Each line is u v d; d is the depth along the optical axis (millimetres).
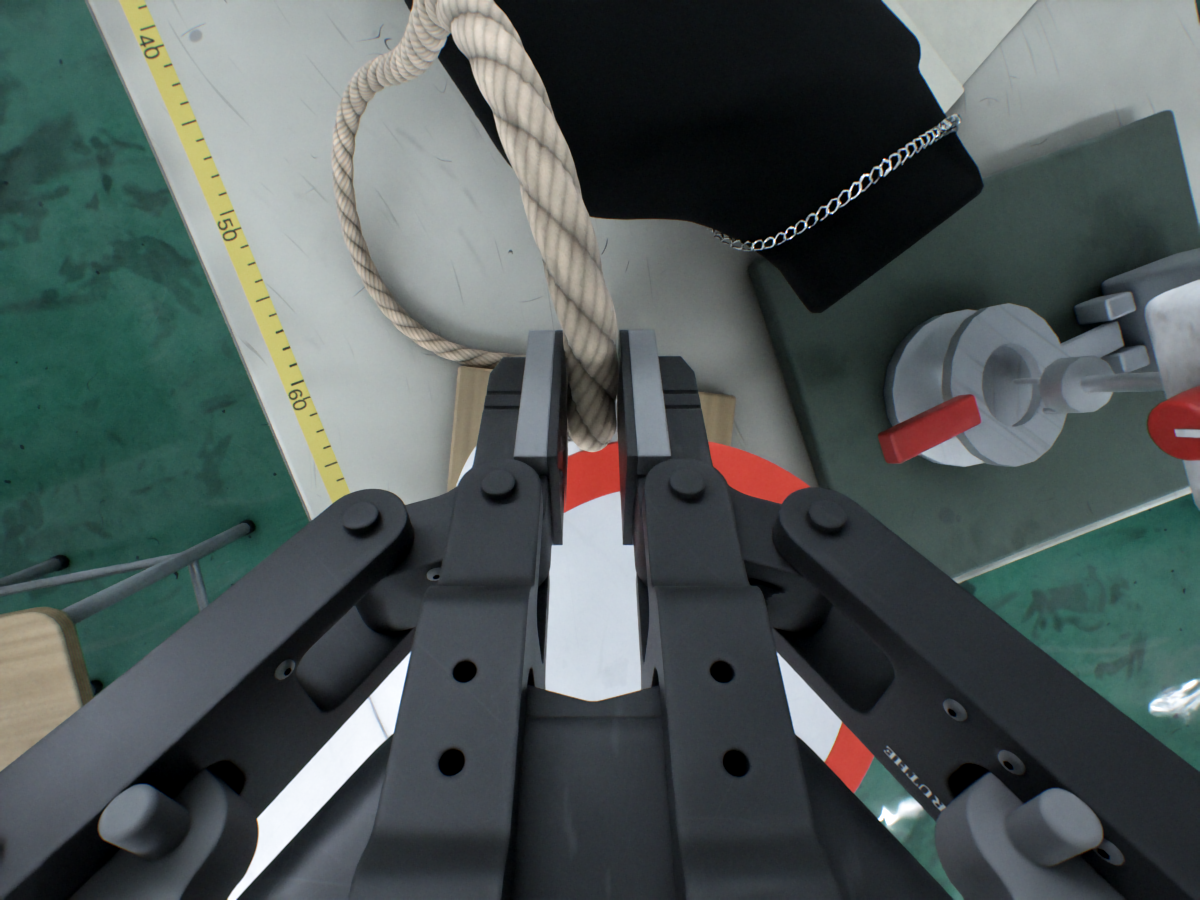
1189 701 1278
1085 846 57
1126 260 366
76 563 1081
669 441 102
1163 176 363
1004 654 70
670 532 83
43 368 1049
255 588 77
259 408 1083
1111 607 1247
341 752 166
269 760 78
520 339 361
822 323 354
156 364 1063
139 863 63
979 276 359
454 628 68
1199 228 368
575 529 143
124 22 330
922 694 72
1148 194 363
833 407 359
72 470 1067
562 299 105
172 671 70
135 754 63
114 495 1076
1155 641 1261
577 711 68
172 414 1072
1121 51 375
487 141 350
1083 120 377
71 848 59
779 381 376
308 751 85
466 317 358
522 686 64
